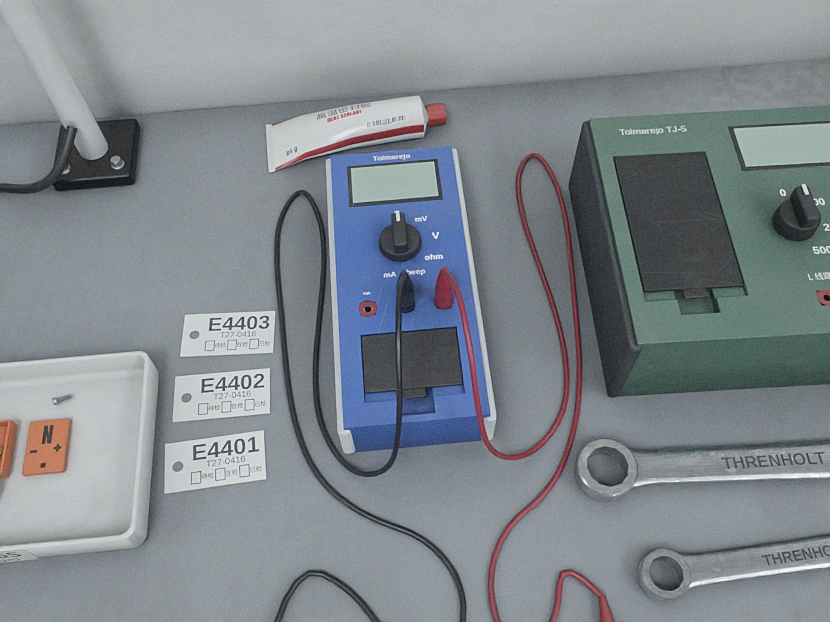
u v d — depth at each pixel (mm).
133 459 500
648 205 501
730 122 533
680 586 449
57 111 566
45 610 460
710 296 475
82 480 494
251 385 526
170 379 530
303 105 648
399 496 489
